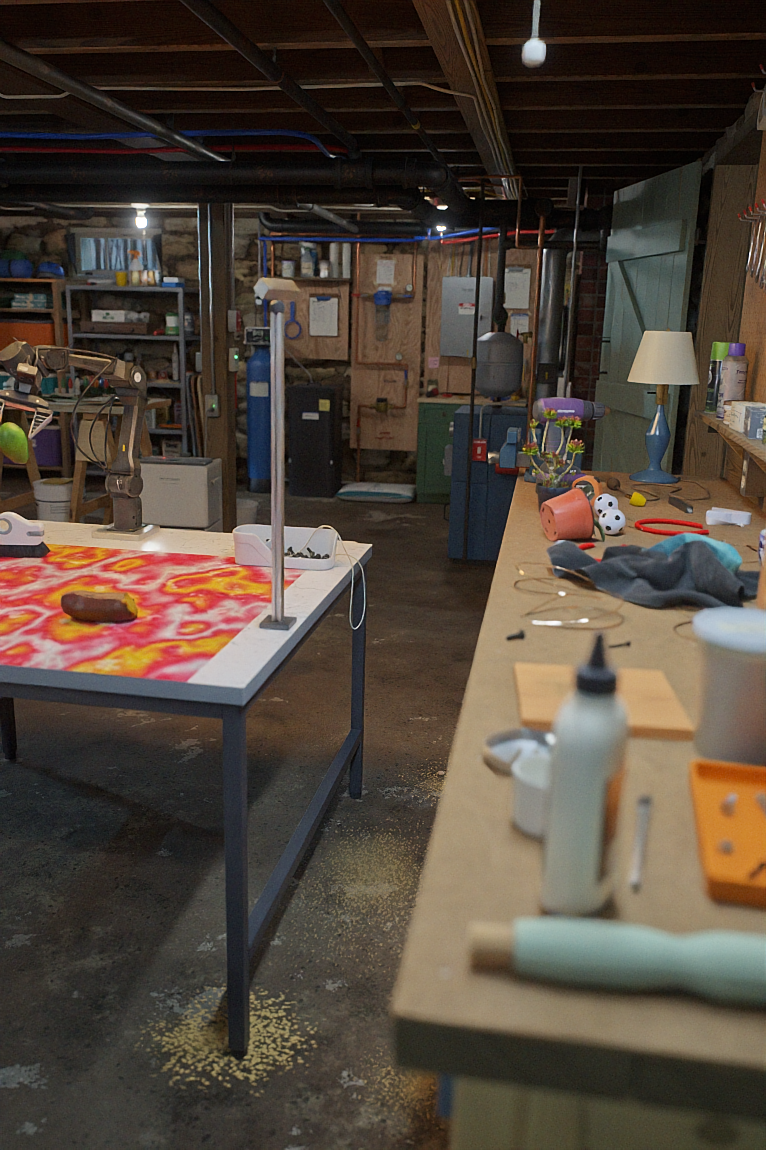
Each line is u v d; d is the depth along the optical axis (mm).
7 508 5481
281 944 2106
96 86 3182
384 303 7154
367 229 6922
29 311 7299
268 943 2108
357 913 2222
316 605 2033
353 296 7322
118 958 2046
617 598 1552
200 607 1996
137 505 2637
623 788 717
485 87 2907
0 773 2850
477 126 3591
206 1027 1850
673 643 1338
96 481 7826
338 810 2686
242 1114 1654
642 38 2523
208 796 2745
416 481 7193
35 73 2633
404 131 3832
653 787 918
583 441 5609
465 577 5171
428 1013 611
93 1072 1737
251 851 2469
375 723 3271
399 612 4521
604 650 689
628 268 4455
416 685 3621
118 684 1616
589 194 5274
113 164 3947
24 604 1986
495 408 5518
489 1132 681
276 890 1928
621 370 4550
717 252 3775
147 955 2058
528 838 821
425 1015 609
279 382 1765
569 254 7054
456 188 4236
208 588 2136
